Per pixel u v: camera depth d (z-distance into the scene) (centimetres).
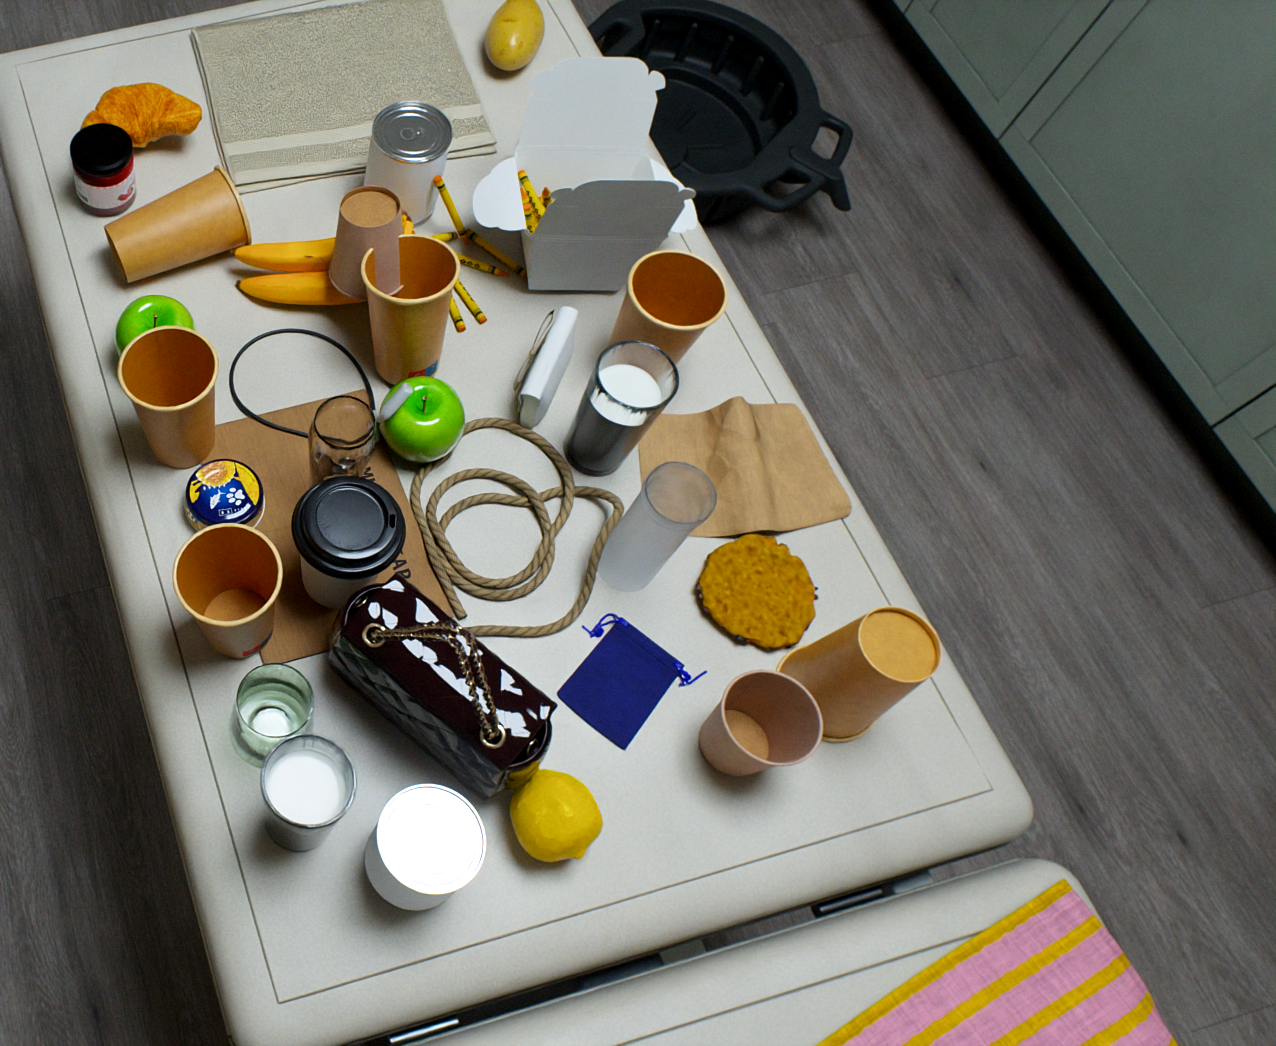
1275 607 187.5
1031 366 207.3
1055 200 206.5
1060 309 212.4
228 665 110.7
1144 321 195.7
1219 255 181.2
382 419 114.1
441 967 99.3
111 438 121.6
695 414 121.0
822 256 218.1
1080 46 194.7
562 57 143.8
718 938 166.9
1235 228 177.9
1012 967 98.5
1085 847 171.8
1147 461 199.0
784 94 221.9
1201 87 177.6
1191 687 182.0
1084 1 192.1
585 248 120.2
